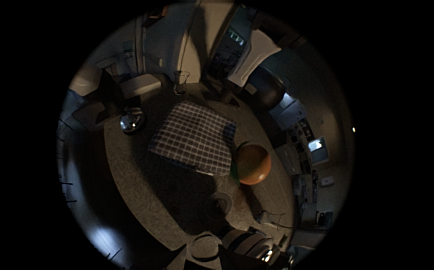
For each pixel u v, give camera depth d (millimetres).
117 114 150
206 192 175
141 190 127
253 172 136
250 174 140
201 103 287
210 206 145
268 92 273
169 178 160
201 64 252
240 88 220
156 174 153
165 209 129
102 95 65
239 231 107
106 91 69
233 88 243
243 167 150
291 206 268
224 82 232
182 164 151
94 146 540
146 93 224
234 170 169
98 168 504
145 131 178
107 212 344
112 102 112
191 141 137
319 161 1378
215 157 148
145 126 179
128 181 121
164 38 136
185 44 132
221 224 149
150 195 130
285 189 289
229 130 183
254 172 135
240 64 122
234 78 187
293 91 1446
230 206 156
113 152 124
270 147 350
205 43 149
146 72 592
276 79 216
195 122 158
